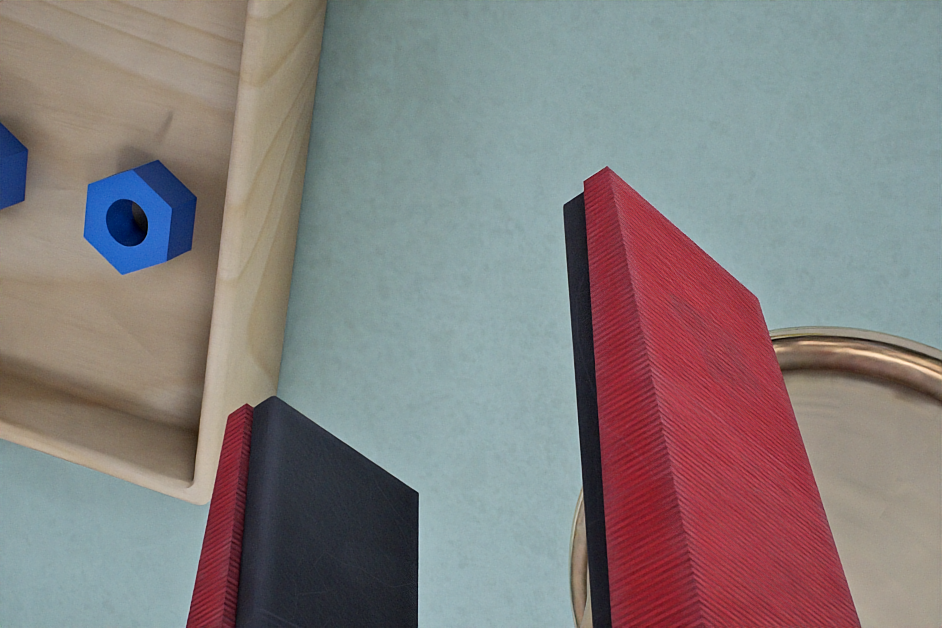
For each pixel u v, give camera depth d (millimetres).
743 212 391
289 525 110
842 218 383
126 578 478
